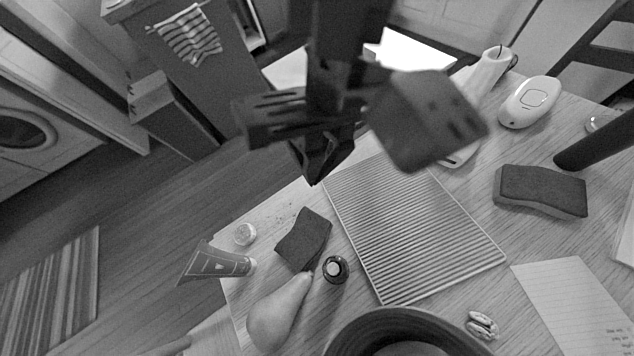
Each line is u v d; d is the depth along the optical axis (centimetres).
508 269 27.4
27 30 119.1
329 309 29.7
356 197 36.9
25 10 115.0
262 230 38.2
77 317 116.2
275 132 13.9
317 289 31.3
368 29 10.4
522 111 34.2
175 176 155.8
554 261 26.6
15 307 129.0
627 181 29.2
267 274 34.1
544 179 29.3
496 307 25.8
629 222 26.5
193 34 98.8
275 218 38.8
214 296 105.3
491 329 24.1
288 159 139.1
